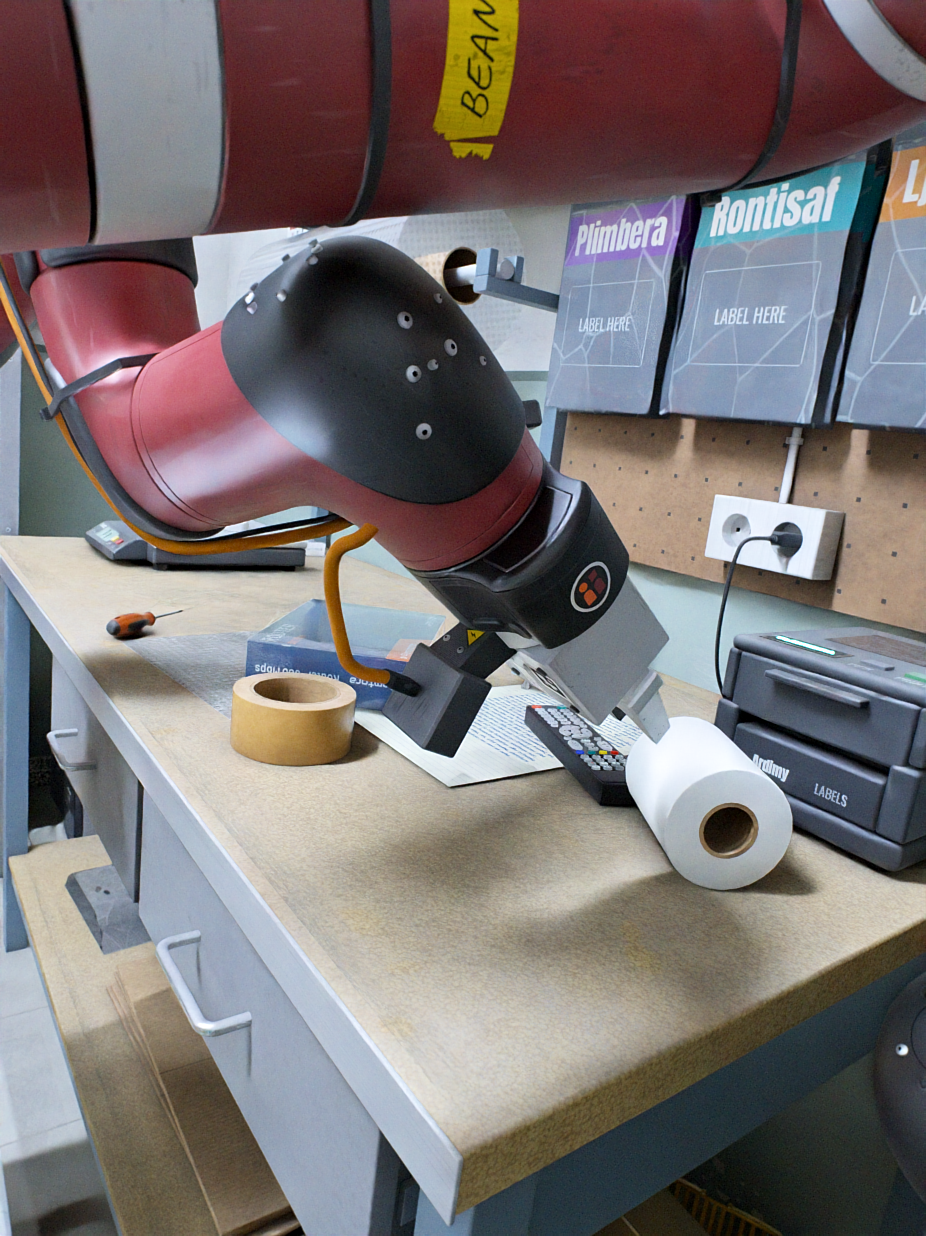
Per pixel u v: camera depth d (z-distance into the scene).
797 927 0.509
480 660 0.402
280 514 2.132
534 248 1.312
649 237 1.016
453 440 0.310
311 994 0.416
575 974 0.436
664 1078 0.390
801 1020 0.464
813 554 0.870
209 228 0.231
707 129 0.276
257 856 0.516
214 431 0.325
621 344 1.058
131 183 0.198
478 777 0.676
